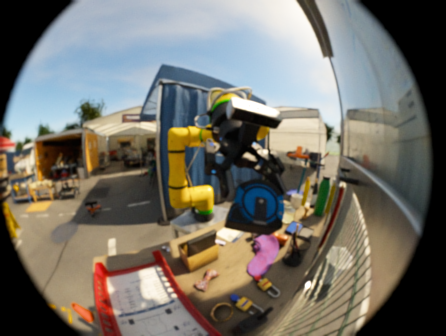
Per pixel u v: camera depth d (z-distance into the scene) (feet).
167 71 4.643
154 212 6.588
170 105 5.172
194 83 5.646
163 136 5.278
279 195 0.505
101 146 19.989
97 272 0.549
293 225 1.745
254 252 1.352
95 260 0.771
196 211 2.864
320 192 1.893
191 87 5.674
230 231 1.834
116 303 0.387
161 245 1.426
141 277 0.824
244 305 0.610
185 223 2.716
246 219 0.430
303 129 21.924
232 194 0.471
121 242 3.694
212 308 0.619
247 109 0.526
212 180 7.239
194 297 0.733
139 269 0.930
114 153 26.941
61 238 1.976
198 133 2.361
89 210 5.047
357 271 0.326
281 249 1.323
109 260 0.888
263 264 1.112
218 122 0.835
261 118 0.564
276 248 1.322
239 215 0.440
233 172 8.338
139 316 0.365
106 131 21.103
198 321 0.464
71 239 2.379
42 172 5.715
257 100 9.090
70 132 8.546
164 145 5.363
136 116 14.646
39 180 4.792
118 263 0.907
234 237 1.685
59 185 7.064
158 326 0.329
